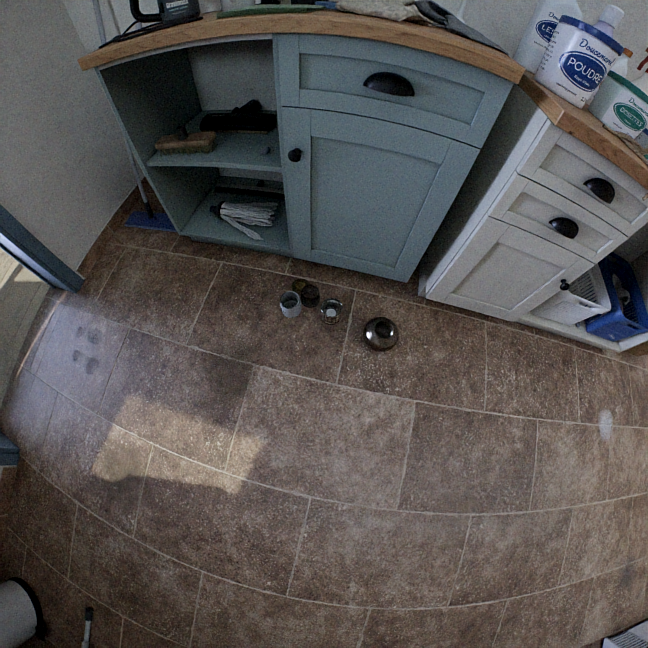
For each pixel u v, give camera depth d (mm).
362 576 660
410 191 629
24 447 661
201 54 605
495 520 744
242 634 520
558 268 640
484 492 792
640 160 279
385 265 942
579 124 273
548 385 974
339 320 1027
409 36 280
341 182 653
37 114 469
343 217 774
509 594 600
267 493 764
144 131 613
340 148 557
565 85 300
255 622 551
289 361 953
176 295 1025
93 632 392
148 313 983
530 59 381
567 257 581
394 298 1090
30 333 877
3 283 971
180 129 612
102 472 706
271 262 1117
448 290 896
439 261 894
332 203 730
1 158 412
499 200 513
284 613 579
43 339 877
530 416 915
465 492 793
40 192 633
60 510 596
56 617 374
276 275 1093
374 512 760
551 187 428
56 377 820
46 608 378
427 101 405
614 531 664
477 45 283
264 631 537
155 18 340
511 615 553
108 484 692
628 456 825
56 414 757
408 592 632
